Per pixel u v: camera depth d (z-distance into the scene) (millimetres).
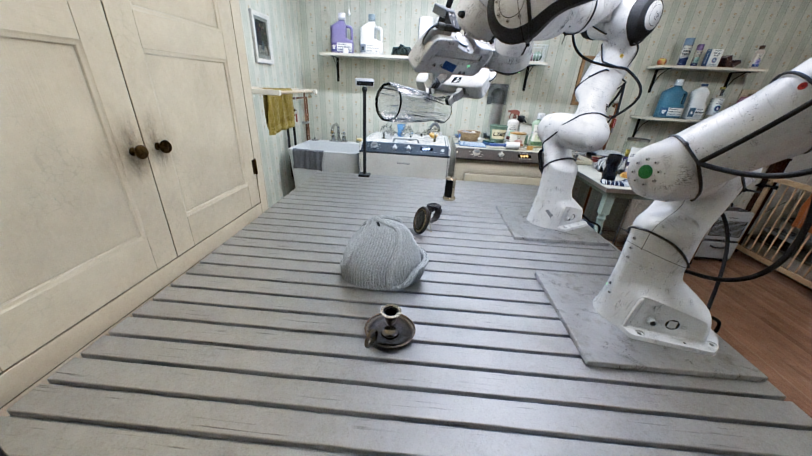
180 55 903
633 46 952
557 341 651
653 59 2612
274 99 1659
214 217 1105
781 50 2504
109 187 738
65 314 660
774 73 2572
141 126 796
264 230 1063
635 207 2775
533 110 2865
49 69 604
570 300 760
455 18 635
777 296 2491
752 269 2879
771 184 2844
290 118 1880
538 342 645
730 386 568
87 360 554
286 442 447
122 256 775
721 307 2322
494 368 580
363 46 2639
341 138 3145
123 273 782
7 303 569
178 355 573
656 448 473
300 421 472
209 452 428
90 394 496
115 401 487
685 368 583
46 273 627
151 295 869
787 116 412
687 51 2439
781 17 2418
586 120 976
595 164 2296
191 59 951
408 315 703
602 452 452
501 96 2734
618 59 959
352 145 2898
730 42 2514
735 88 2642
